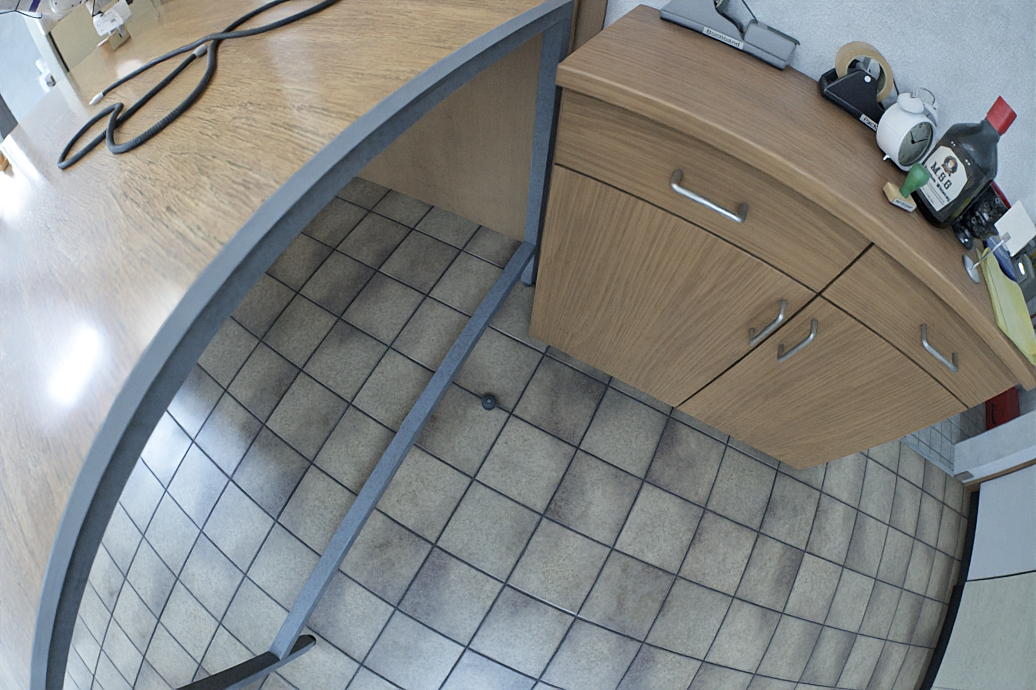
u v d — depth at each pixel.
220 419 1.025
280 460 0.991
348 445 1.026
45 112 0.447
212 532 0.875
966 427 1.074
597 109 0.444
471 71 0.390
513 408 1.096
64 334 0.182
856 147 0.394
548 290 0.851
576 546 0.939
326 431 1.038
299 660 0.747
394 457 0.812
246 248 0.237
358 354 1.142
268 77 0.318
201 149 0.265
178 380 0.227
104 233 0.225
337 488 0.972
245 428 1.021
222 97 0.306
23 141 0.391
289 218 0.274
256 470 0.971
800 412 0.723
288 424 1.038
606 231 0.622
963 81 0.279
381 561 0.898
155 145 0.276
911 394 0.487
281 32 0.382
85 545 0.153
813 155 0.362
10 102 1.114
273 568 0.857
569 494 0.998
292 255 1.293
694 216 0.506
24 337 0.177
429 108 0.364
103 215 0.235
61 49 0.565
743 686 0.738
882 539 0.904
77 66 0.620
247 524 0.901
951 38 0.241
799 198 0.390
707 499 0.996
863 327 0.467
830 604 0.828
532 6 0.399
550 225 0.677
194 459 0.962
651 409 1.105
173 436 0.984
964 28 0.206
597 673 0.785
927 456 1.025
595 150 0.501
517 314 1.220
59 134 0.344
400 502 0.969
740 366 0.718
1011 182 0.312
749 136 0.360
